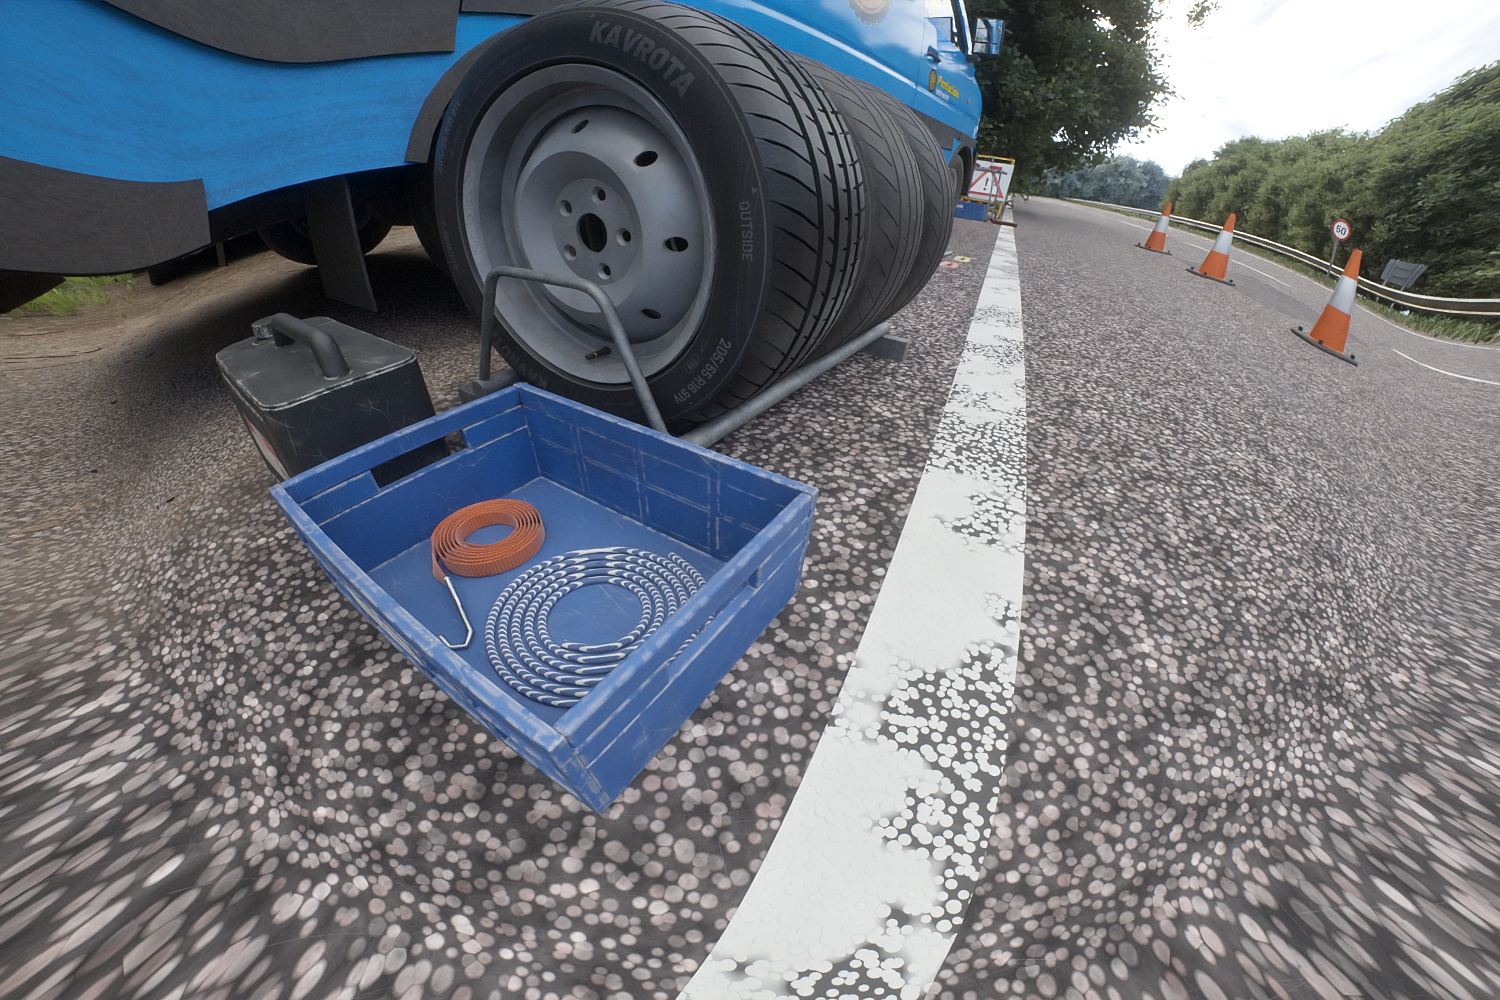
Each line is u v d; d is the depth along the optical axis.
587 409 0.545
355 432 0.464
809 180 0.435
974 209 5.675
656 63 0.390
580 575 0.519
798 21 1.378
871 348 1.192
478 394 0.777
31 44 0.341
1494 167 14.232
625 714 0.291
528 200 0.604
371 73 0.580
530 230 0.635
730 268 0.478
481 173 0.607
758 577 0.402
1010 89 6.345
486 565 0.503
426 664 0.315
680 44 0.372
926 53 2.253
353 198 1.013
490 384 0.770
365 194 0.968
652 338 0.679
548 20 0.406
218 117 0.420
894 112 0.729
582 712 0.252
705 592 0.333
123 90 0.366
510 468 0.625
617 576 0.530
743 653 0.458
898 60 2.041
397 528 0.514
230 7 0.388
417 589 0.488
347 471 0.443
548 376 0.733
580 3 0.390
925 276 0.909
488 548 0.519
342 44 0.488
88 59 0.354
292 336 0.448
